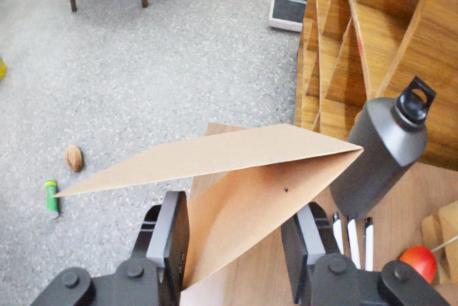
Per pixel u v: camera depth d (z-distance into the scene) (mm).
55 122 1531
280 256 339
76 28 1968
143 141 1472
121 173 113
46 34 1970
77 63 1764
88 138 1479
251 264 335
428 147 428
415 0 475
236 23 1930
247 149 120
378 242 345
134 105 1580
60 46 1870
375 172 272
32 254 1164
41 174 1371
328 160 101
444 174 392
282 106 1586
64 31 1963
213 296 316
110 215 1285
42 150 1441
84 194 1328
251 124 1527
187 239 113
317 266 73
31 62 1808
